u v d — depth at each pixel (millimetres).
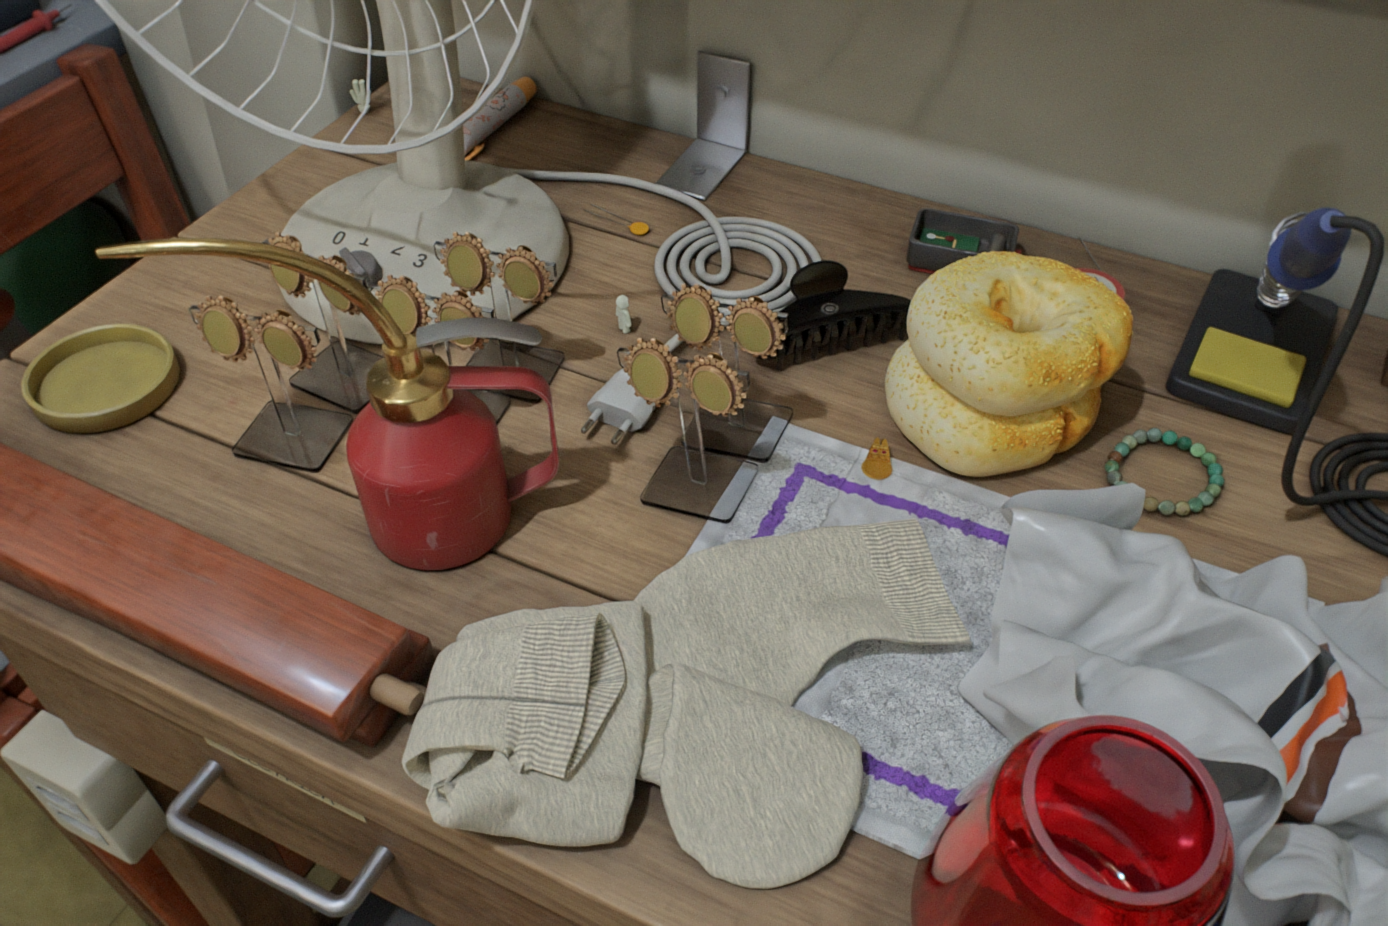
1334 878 369
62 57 930
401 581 563
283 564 570
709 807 463
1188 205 724
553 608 525
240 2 865
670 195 791
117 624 508
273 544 579
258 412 644
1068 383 574
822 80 778
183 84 956
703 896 456
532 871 466
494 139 849
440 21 652
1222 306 701
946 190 792
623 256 751
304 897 557
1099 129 717
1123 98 697
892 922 450
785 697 508
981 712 500
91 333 671
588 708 475
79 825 799
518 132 856
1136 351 690
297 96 905
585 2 820
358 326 676
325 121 910
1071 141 730
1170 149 705
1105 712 417
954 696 516
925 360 596
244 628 489
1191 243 740
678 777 465
